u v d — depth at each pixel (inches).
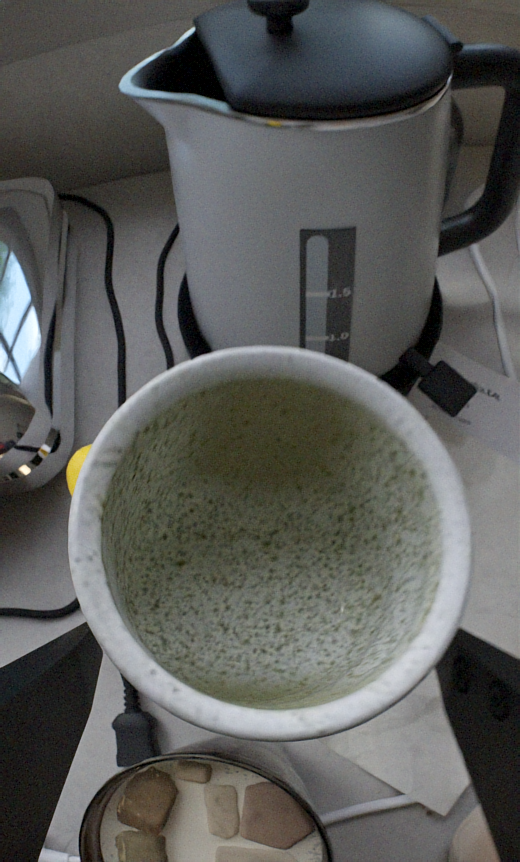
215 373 4.66
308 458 6.28
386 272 9.56
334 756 11.17
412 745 11.06
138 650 3.70
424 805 10.55
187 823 6.31
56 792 3.44
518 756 3.01
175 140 8.05
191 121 7.28
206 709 3.54
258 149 7.11
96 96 14.81
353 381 4.78
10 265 11.87
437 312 13.95
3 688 3.17
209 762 6.62
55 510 13.57
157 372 14.74
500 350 14.26
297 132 6.70
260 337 11.30
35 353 11.57
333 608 6.42
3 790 2.77
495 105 16.40
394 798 10.53
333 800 10.78
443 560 4.34
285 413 5.51
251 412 5.49
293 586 6.48
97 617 3.66
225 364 4.67
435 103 6.77
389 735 11.22
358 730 11.32
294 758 11.21
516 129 9.40
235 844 6.15
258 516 6.78
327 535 6.76
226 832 6.17
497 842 3.05
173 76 8.02
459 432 13.58
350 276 9.32
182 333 14.09
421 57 6.57
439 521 4.50
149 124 16.41
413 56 6.55
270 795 6.33
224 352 4.67
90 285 15.96
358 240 8.60
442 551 4.39
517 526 12.57
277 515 6.82
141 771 6.59
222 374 4.69
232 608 6.27
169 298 15.56
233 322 11.35
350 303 9.99
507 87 8.26
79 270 16.21
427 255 10.14
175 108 7.13
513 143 9.79
